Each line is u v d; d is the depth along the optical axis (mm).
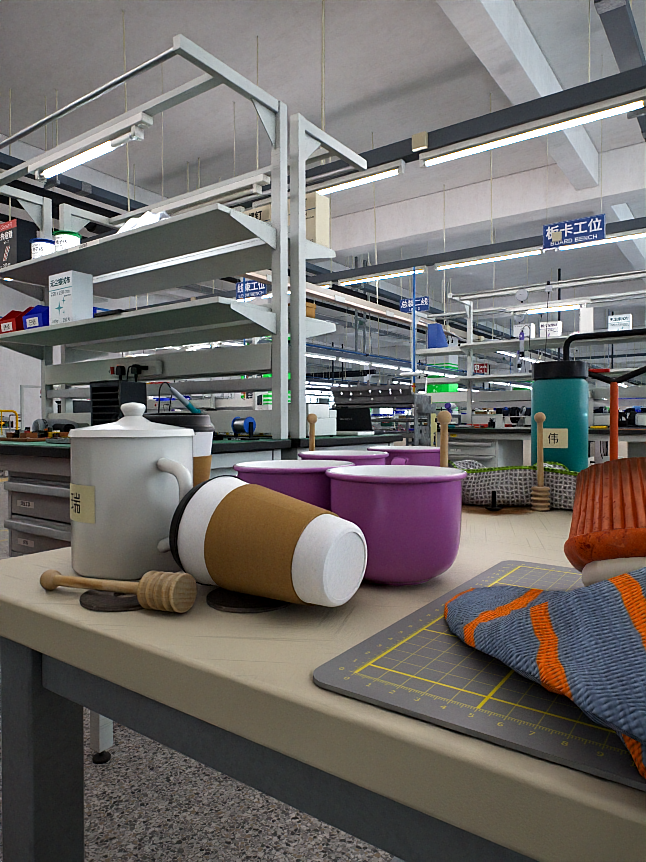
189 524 331
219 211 1809
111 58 5909
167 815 1268
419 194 9479
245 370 2058
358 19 5342
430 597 343
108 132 2076
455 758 184
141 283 2754
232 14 5273
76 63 5991
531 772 172
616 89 2947
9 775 405
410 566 350
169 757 1487
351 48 5758
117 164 8350
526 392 5105
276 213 1973
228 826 1233
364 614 313
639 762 162
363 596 345
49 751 400
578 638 201
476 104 6782
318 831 1218
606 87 2973
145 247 2183
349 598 308
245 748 287
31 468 1630
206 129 7352
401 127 7311
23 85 6381
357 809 250
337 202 9820
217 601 327
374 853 1156
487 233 11462
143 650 271
